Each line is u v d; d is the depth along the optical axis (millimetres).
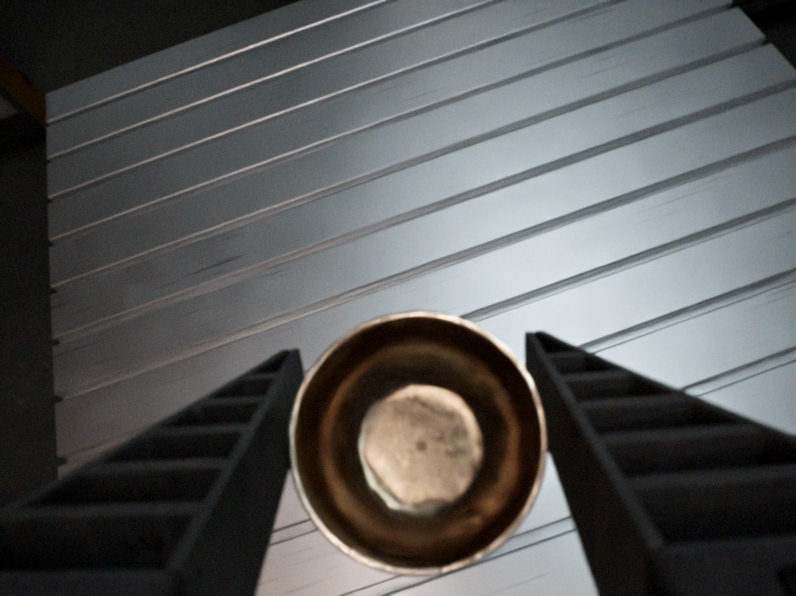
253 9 1813
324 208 533
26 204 1612
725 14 558
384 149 551
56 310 532
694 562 53
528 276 473
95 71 1807
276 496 95
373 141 557
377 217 520
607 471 68
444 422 122
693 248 461
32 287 1485
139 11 1902
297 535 417
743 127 501
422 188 525
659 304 446
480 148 534
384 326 114
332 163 553
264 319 494
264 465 90
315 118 581
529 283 471
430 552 105
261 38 644
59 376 501
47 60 1871
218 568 68
